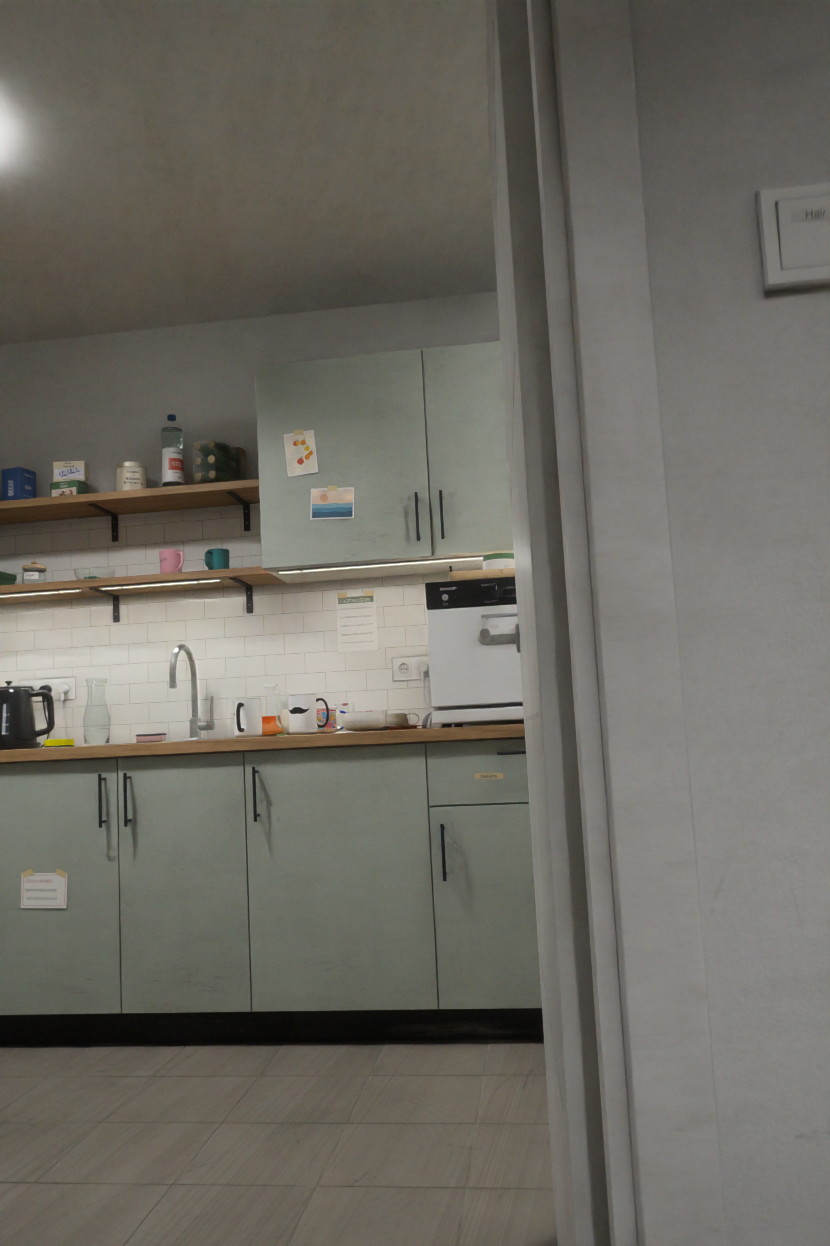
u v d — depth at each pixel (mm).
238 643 3461
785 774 701
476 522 3038
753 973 691
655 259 752
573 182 753
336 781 2765
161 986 2775
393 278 3333
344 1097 2324
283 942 2740
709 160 754
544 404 929
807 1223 670
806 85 750
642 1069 681
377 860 2726
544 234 807
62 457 3636
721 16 765
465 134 2549
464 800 2710
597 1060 863
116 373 3640
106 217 2861
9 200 2749
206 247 3062
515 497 1383
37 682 3548
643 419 727
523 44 969
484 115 2475
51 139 2485
